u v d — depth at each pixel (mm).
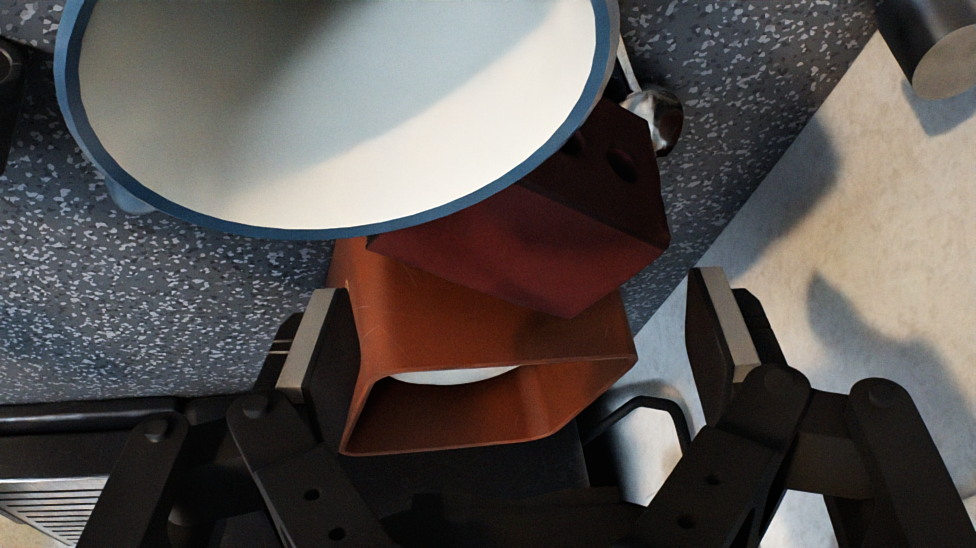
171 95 124
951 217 216
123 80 110
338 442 155
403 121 141
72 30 79
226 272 316
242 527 399
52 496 444
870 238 258
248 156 132
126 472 121
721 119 276
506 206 203
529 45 125
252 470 119
